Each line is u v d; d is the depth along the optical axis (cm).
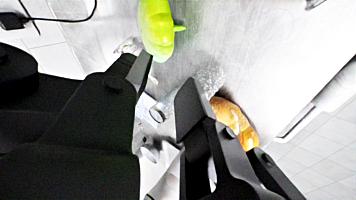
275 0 16.7
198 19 23.5
